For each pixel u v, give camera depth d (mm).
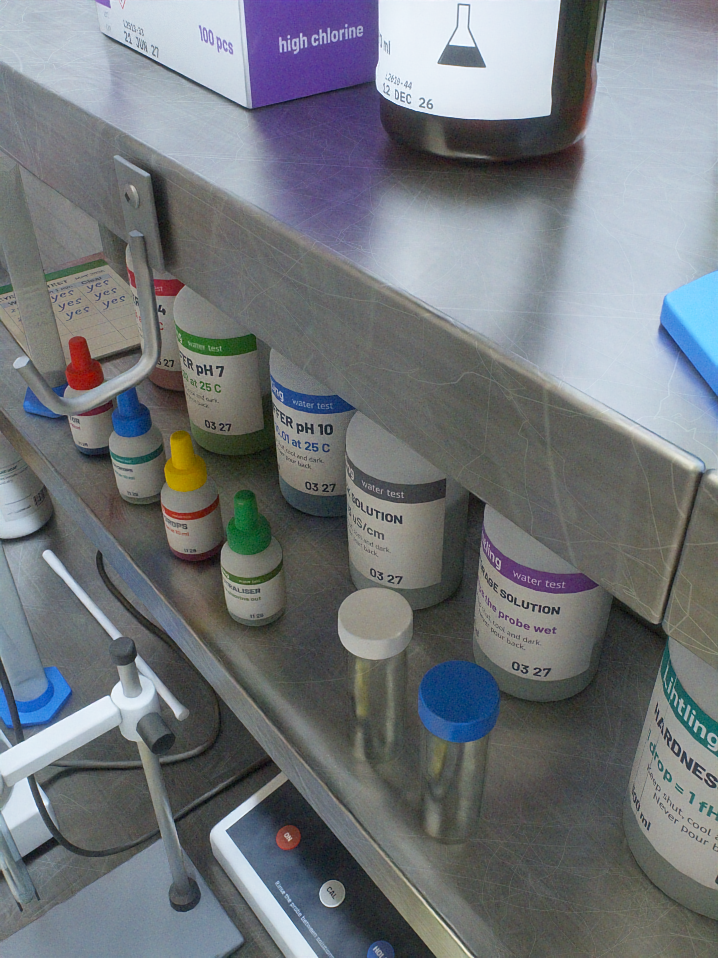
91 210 252
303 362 192
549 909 375
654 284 167
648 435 126
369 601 391
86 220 959
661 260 174
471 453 158
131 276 623
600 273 171
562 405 136
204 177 198
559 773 423
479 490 160
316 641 485
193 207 204
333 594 511
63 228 1024
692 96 247
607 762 427
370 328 168
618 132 227
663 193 198
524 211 192
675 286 166
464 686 356
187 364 574
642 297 163
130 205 220
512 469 151
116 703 510
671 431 133
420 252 178
